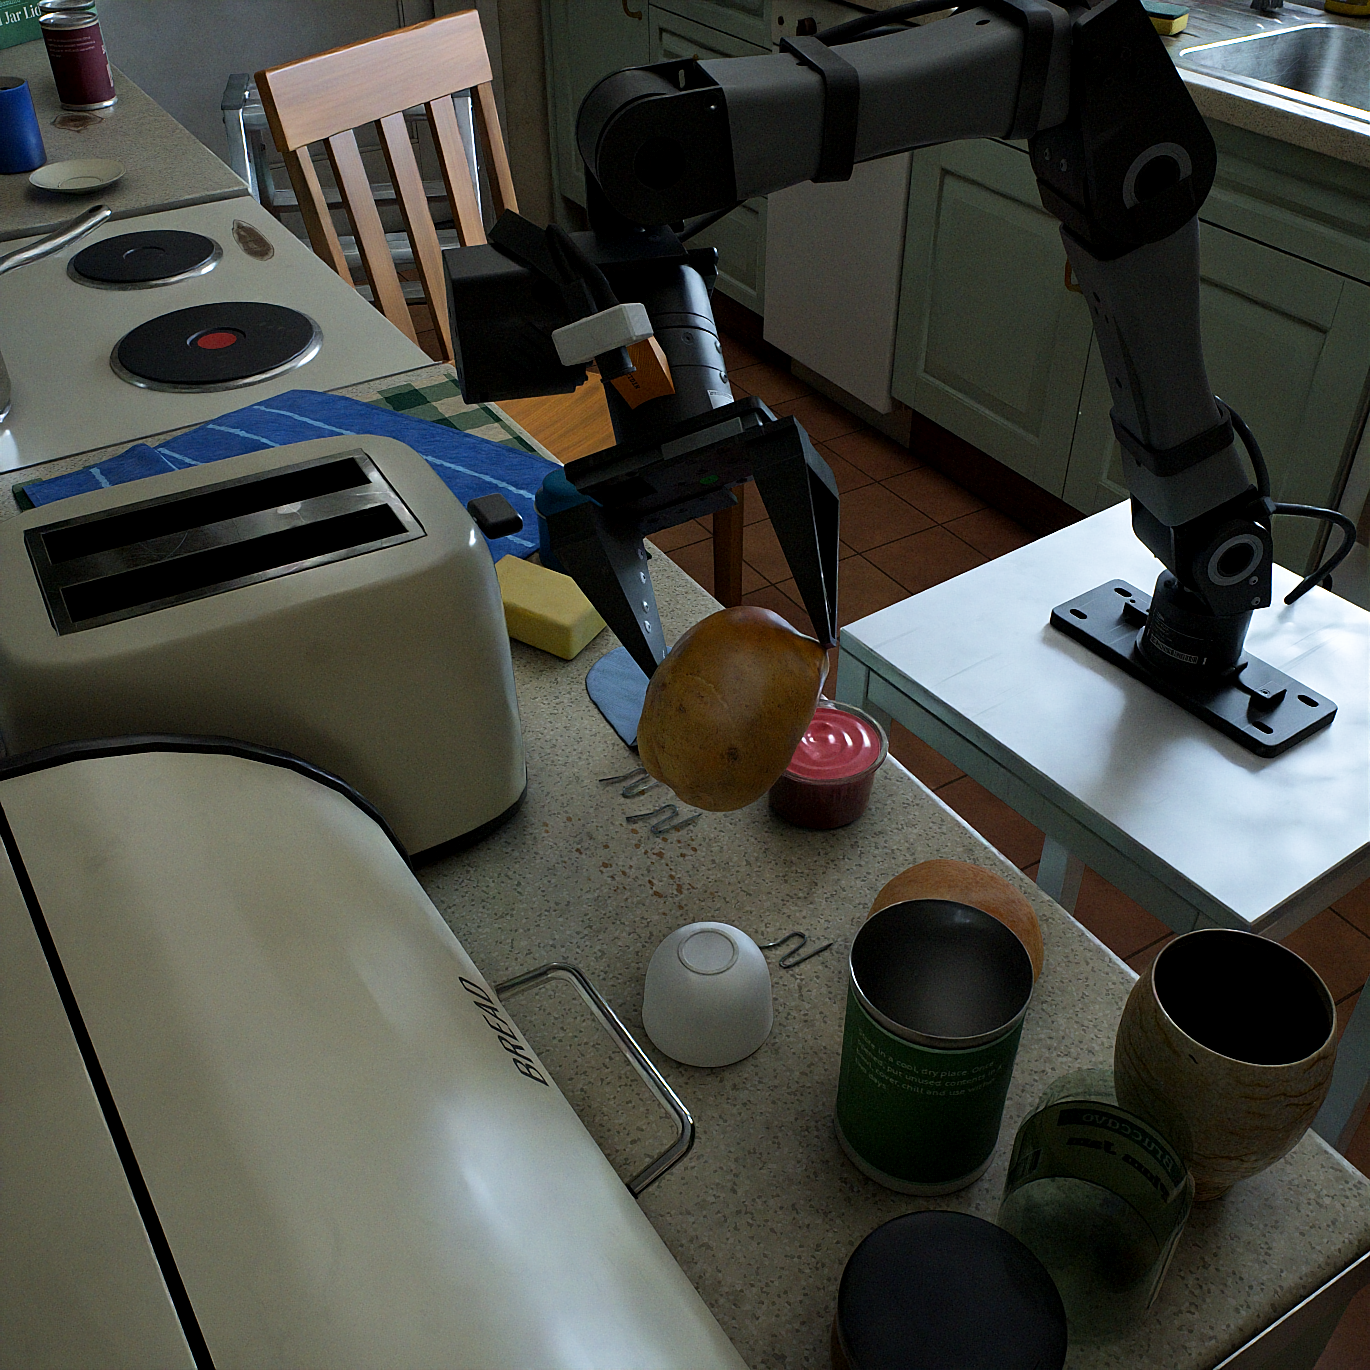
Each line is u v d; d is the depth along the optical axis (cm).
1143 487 86.4
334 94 189.7
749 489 289.8
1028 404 255.5
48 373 129.2
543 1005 70.3
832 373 303.0
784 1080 66.7
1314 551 213.3
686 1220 61.0
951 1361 50.8
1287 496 213.0
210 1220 42.0
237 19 356.0
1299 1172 62.6
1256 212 201.5
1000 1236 54.6
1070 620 99.9
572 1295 43.5
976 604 103.3
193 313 137.7
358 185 196.3
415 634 69.0
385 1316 40.2
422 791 74.3
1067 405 246.7
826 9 265.0
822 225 288.7
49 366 130.3
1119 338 77.9
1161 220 71.0
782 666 64.7
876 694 100.7
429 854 77.0
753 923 74.5
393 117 199.5
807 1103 65.6
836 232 285.5
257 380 127.1
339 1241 42.0
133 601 68.9
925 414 281.8
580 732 87.0
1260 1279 58.7
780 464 64.2
